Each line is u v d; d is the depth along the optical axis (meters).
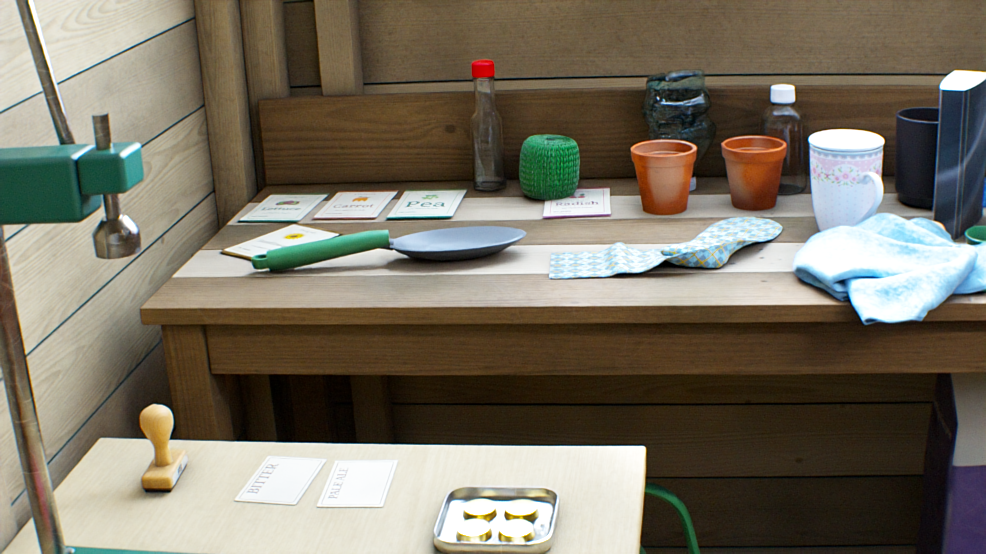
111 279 1.530
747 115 1.763
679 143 1.673
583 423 2.023
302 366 1.457
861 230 1.420
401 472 1.269
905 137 1.603
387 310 1.401
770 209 1.649
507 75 1.857
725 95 1.758
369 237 1.511
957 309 1.324
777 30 1.788
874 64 1.786
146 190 1.627
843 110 1.744
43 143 1.352
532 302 1.389
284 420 2.024
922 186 1.605
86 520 1.202
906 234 1.424
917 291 1.307
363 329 1.433
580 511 1.181
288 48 1.881
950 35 1.758
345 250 1.511
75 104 1.426
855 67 1.791
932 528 1.693
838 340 1.371
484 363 1.429
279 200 1.795
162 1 1.667
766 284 1.402
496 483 1.239
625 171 1.811
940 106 1.458
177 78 1.725
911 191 1.616
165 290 1.486
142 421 1.244
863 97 1.735
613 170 1.812
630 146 1.798
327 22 1.813
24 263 1.312
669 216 1.642
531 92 1.790
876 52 1.780
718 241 1.530
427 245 1.549
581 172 1.819
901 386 1.940
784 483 2.017
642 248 1.533
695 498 2.043
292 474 1.272
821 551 2.049
